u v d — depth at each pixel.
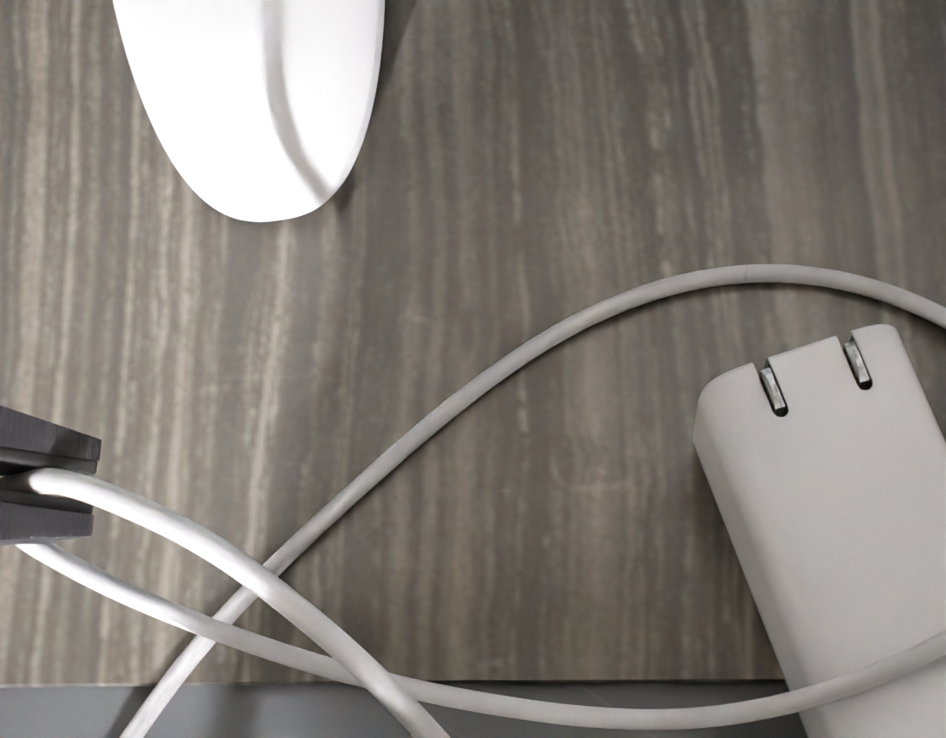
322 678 0.466
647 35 0.514
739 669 0.465
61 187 0.506
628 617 0.469
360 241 0.499
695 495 0.477
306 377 0.489
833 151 0.503
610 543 0.474
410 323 0.492
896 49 0.511
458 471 0.481
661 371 0.487
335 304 0.494
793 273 0.490
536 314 0.492
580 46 0.514
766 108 0.507
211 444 0.484
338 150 0.496
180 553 0.476
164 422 0.486
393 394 0.487
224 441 0.484
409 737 0.454
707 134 0.506
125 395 0.488
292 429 0.485
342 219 0.501
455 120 0.508
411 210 0.501
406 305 0.494
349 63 0.496
